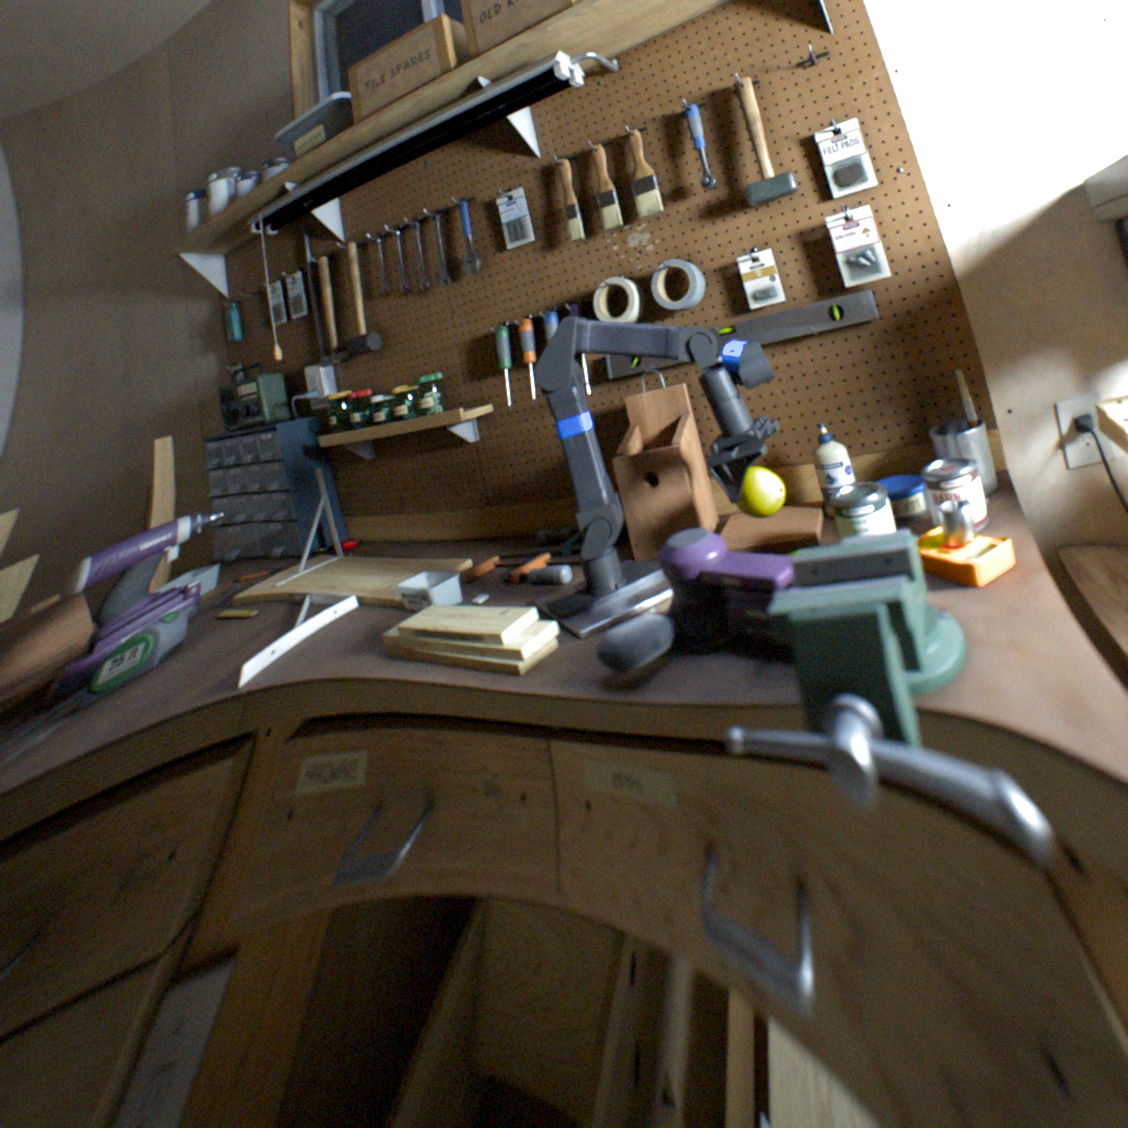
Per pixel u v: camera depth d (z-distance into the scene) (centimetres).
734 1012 98.7
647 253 134.7
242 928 86.1
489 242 153.9
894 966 53.5
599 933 98.5
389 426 149.7
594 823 65.7
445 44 137.3
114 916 95.2
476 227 155.9
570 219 139.2
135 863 95.8
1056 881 50.6
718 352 123.2
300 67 203.8
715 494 125.5
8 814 102.8
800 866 56.2
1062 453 100.7
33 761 107.7
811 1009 56.2
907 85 116.4
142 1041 90.9
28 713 128.8
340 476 174.3
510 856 70.3
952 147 112.4
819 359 117.7
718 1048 103.6
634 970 96.9
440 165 162.3
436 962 115.9
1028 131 106.8
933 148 113.9
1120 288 98.3
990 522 83.4
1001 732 47.4
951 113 112.8
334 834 82.3
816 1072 96.8
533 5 126.8
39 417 264.2
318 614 102.3
